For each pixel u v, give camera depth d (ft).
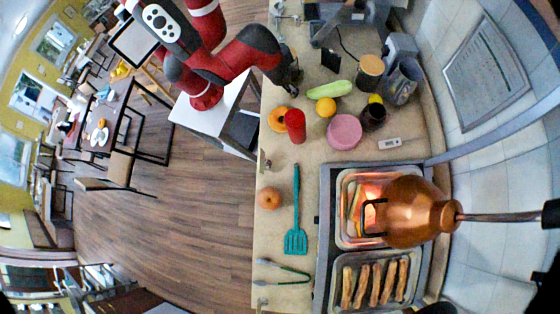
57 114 6.043
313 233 1.745
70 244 5.392
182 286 4.233
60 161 8.555
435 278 1.056
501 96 0.613
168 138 6.120
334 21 2.037
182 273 4.400
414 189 0.847
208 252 4.527
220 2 8.661
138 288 3.988
